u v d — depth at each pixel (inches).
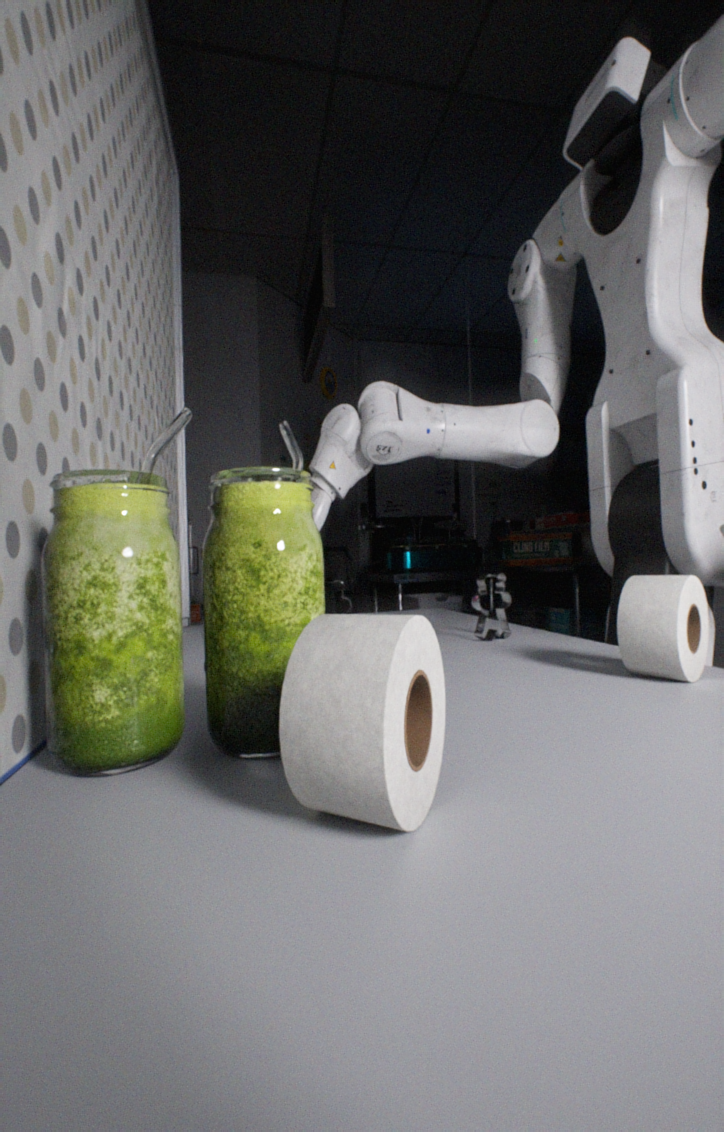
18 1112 5.15
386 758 8.87
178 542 48.39
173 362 48.03
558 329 37.09
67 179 19.78
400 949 7.01
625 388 30.71
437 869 8.79
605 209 30.83
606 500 32.25
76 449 19.95
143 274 34.42
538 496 218.63
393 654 9.29
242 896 8.31
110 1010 6.25
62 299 18.83
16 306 15.00
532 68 91.49
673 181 26.96
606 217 30.83
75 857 9.68
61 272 18.80
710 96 24.21
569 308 37.67
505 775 12.44
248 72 89.94
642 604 20.31
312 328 150.41
